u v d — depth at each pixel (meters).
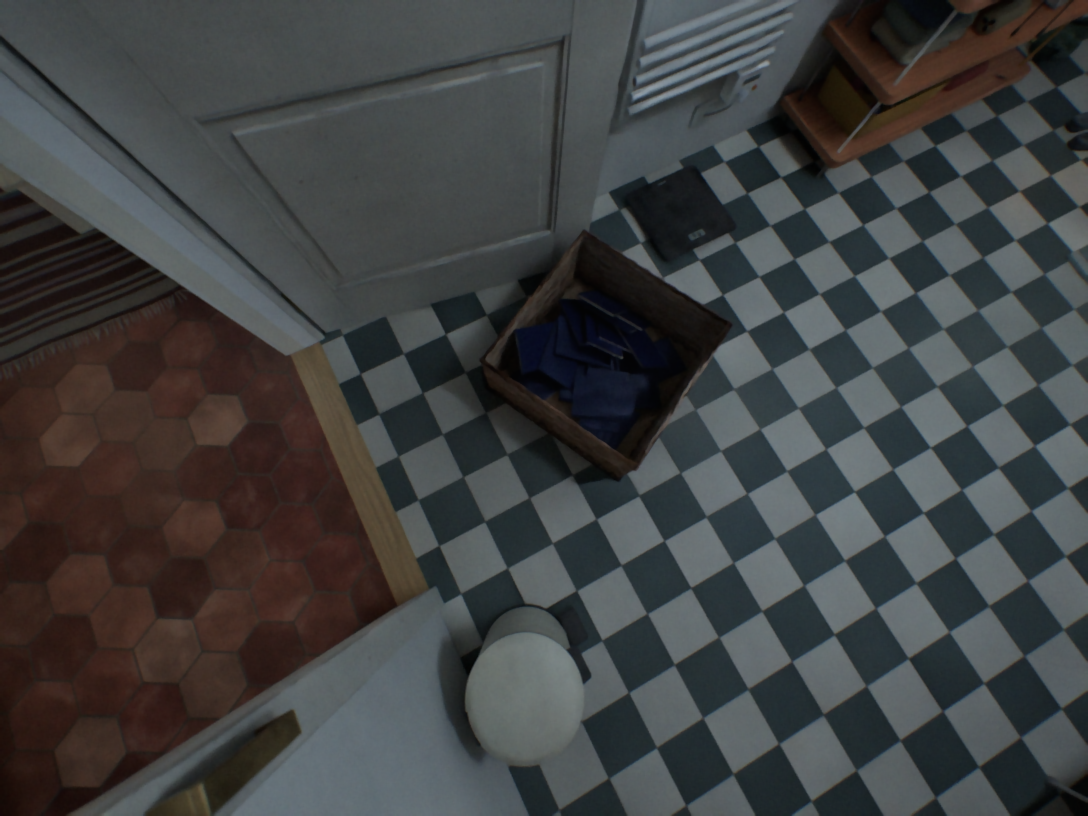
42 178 0.741
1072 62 1.871
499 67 0.850
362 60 0.753
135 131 0.750
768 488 1.439
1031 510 1.444
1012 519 1.435
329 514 1.388
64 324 1.502
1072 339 1.584
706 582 1.368
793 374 1.530
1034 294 1.621
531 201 1.219
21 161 0.709
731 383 1.517
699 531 1.403
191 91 0.720
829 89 1.589
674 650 1.323
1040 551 1.414
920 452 1.478
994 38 1.405
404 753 0.752
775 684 1.309
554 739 0.932
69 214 1.503
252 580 1.340
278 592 1.334
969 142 1.768
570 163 1.124
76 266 1.551
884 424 1.497
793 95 1.651
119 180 0.797
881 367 1.543
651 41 1.046
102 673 1.275
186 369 1.484
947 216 1.689
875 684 1.315
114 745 1.236
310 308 1.358
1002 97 1.822
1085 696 1.322
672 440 1.467
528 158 1.072
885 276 1.624
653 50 1.196
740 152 1.733
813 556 1.394
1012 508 1.443
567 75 0.896
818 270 1.624
